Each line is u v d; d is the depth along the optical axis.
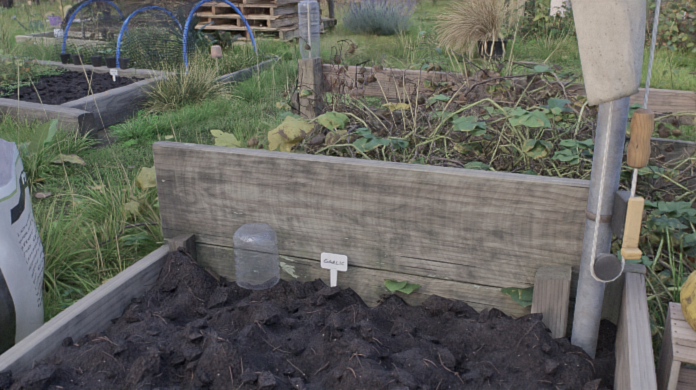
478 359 1.231
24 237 1.492
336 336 1.181
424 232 1.387
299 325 1.315
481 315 1.281
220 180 1.524
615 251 2.027
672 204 1.931
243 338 1.193
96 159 3.249
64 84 4.454
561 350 1.226
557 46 6.390
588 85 0.985
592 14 0.943
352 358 1.092
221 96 4.326
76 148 3.383
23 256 1.474
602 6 0.927
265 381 1.043
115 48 5.296
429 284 1.426
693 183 2.477
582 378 1.148
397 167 1.363
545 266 1.310
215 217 1.563
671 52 6.297
